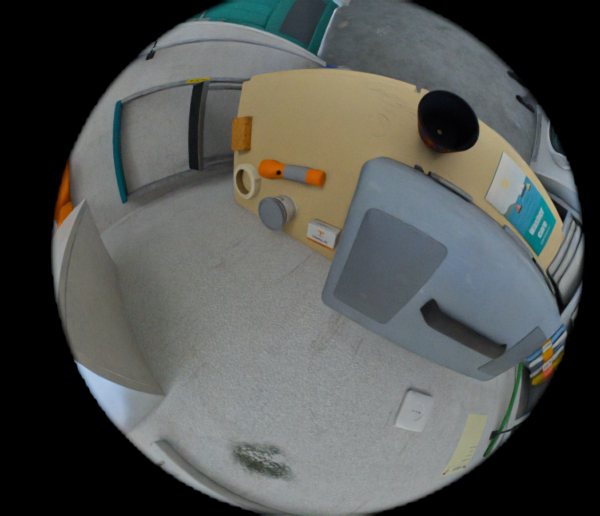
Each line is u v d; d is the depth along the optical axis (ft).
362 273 0.553
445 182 0.362
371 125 0.738
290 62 1.724
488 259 0.291
